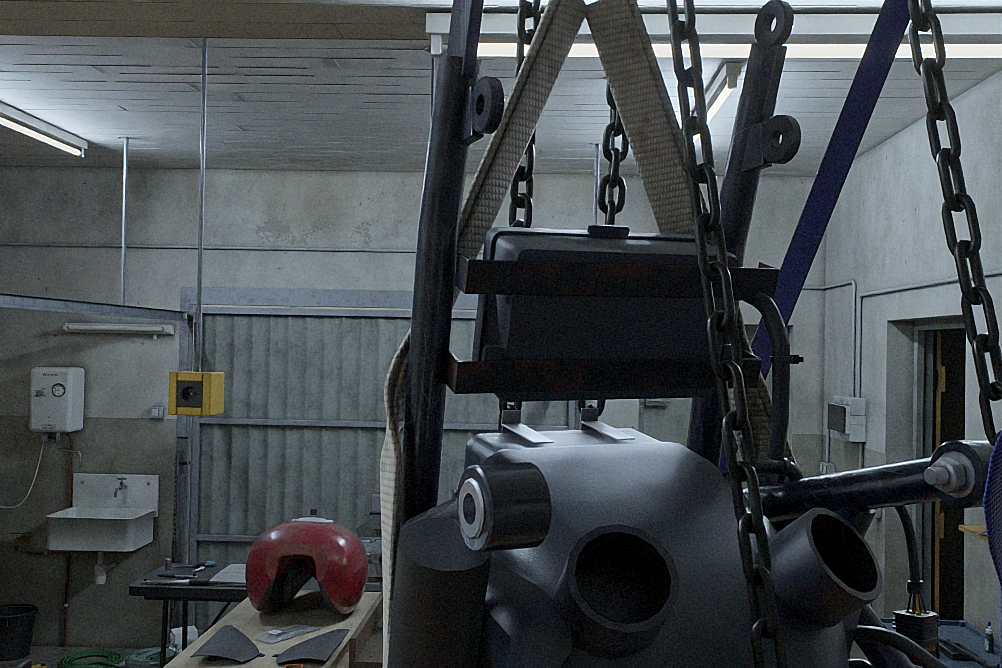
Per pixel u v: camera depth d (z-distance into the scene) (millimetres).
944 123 4162
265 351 6033
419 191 6000
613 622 452
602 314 597
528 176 670
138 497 6028
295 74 3889
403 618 433
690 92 4036
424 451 591
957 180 533
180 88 4148
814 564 508
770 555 533
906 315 4546
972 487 522
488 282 562
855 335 5283
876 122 4499
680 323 618
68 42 3545
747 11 2118
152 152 5564
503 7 2120
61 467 6071
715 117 4453
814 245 759
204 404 2560
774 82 629
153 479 6025
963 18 2088
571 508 548
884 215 4870
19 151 5637
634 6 662
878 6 2077
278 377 6027
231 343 6043
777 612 479
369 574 5982
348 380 6007
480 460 619
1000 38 2118
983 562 3722
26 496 6024
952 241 529
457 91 549
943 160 527
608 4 661
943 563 5824
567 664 477
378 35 2326
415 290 581
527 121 642
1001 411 3593
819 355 5876
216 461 6030
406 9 2145
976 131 3851
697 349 628
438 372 586
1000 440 424
